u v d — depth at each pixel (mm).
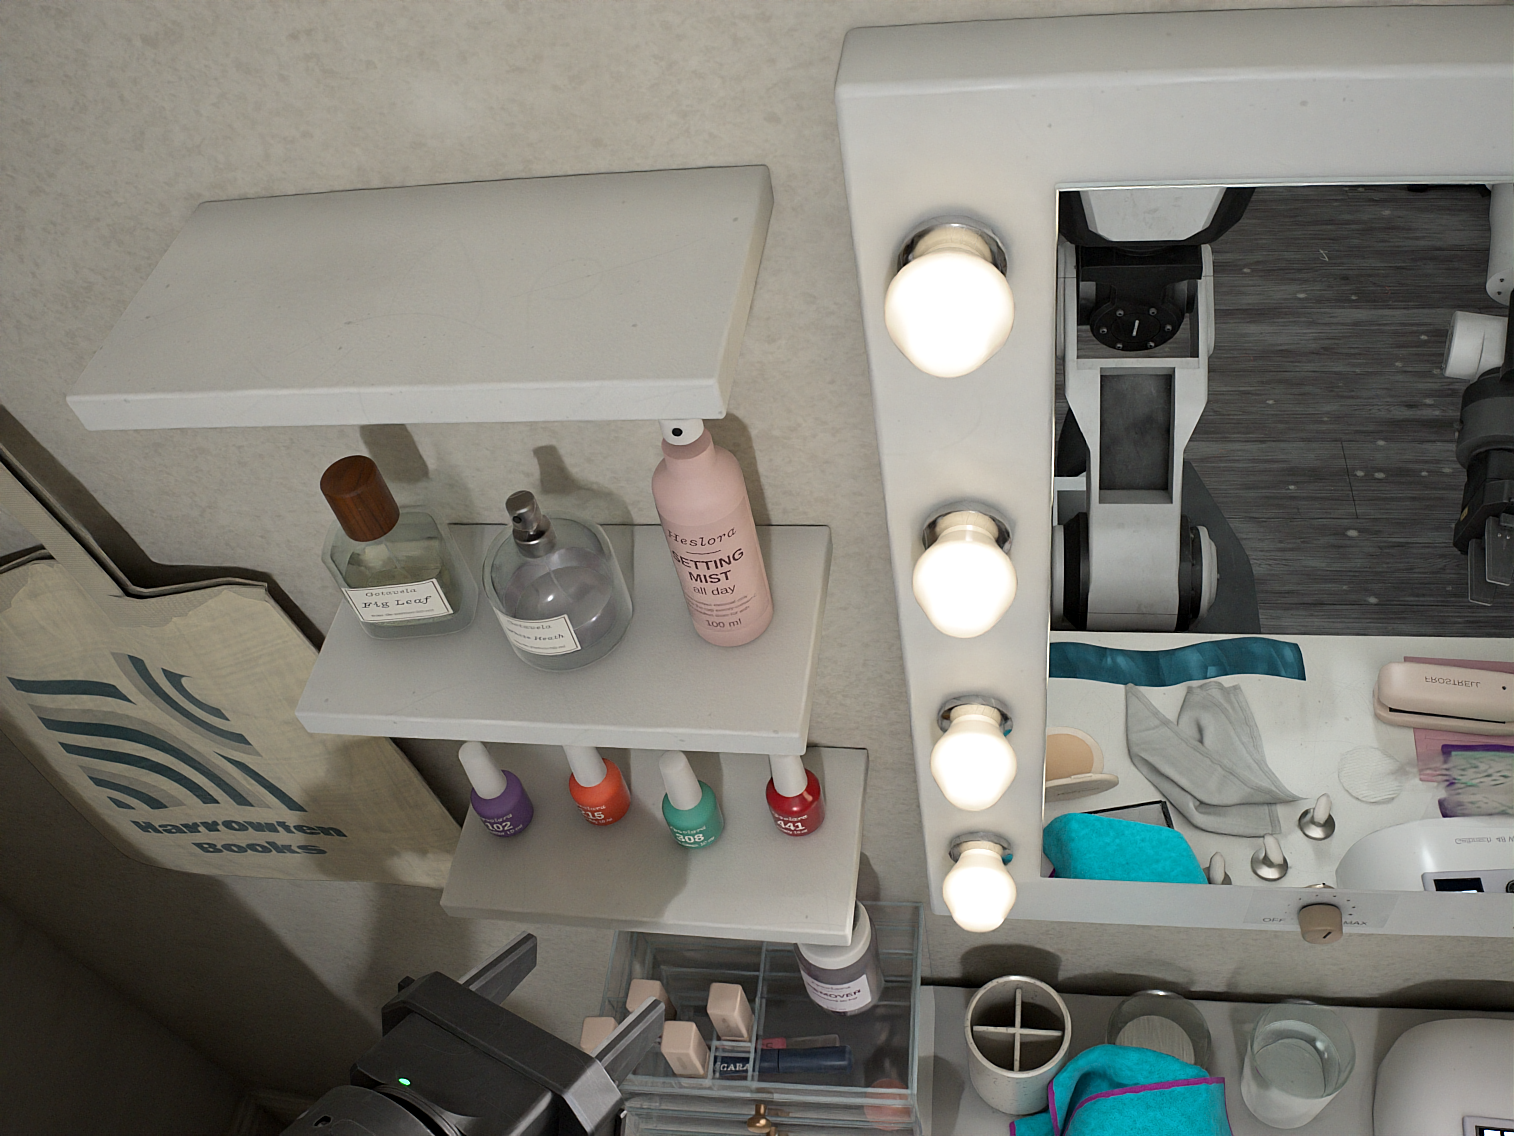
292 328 469
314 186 531
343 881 1093
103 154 531
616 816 791
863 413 590
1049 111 412
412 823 901
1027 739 695
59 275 589
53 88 507
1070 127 416
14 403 665
